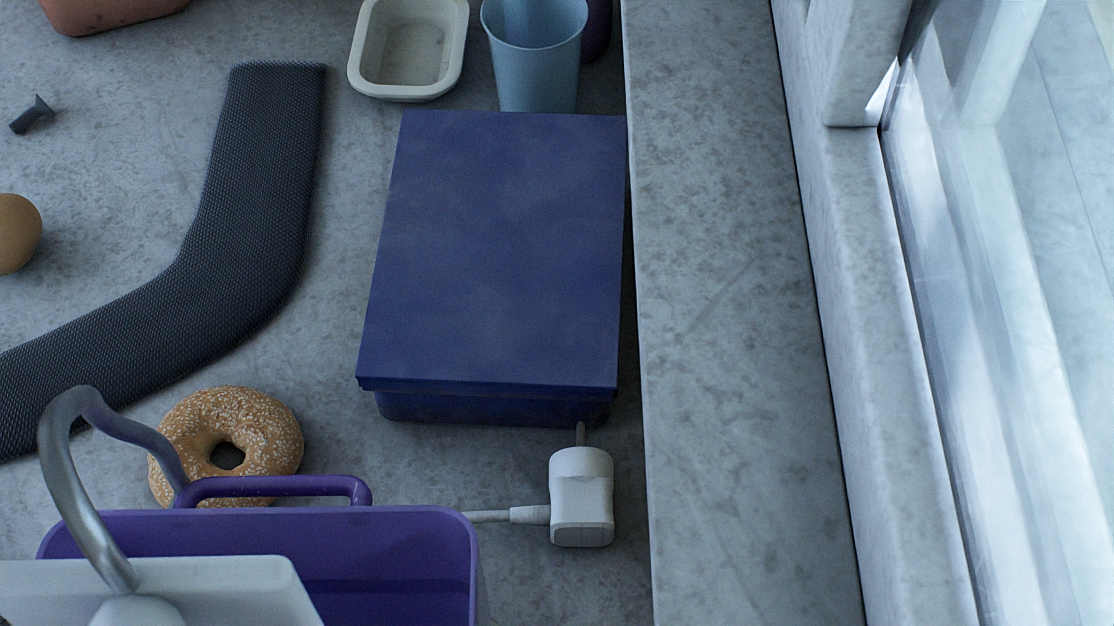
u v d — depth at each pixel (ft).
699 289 1.605
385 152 2.856
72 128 2.911
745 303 1.592
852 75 1.490
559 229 2.468
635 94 1.805
